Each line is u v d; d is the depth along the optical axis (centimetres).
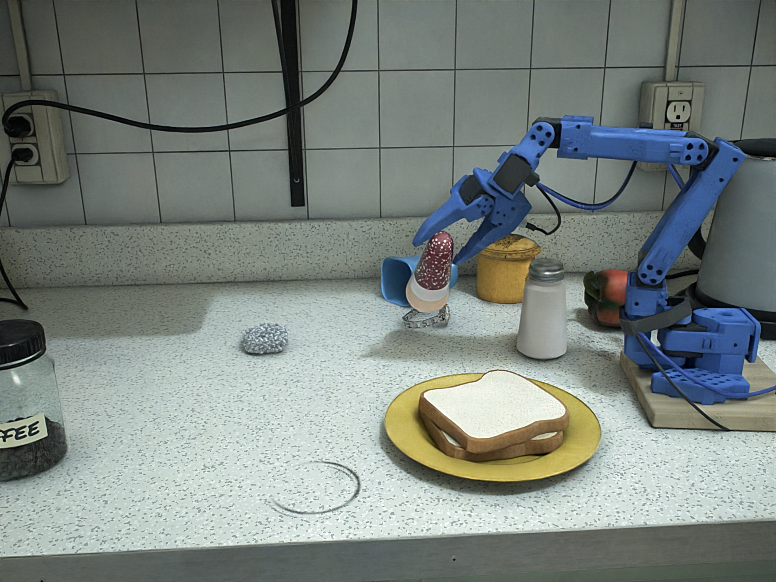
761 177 86.6
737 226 89.5
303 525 56.4
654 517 56.9
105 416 72.7
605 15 104.0
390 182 109.7
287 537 55.1
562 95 107.2
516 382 71.4
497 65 105.2
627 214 111.8
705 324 72.1
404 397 72.7
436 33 103.3
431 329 93.1
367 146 107.7
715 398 69.9
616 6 103.7
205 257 109.5
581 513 57.5
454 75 105.3
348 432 69.4
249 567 54.6
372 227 109.7
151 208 108.6
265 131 106.1
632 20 104.4
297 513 57.8
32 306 102.3
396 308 100.2
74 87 102.5
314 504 58.9
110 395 76.9
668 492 60.0
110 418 72.3
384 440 68.0
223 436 68.9
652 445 66.8
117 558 53.6
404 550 55.0
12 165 95.6
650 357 70.8
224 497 59.9
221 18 100.8
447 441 63.4
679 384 70.8
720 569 61.7
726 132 110.6
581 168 110.9
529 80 106.2
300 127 105.8
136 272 109.6
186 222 109.6
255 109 105.0
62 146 103.7
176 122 104.9
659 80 107.4
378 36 102.9
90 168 106.2
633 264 114.3
